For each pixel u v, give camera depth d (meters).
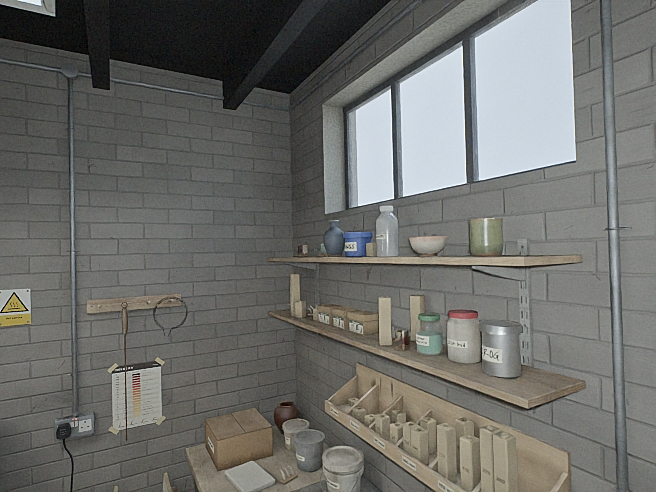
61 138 1.741
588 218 0.866
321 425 1.999
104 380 1.799
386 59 1.504
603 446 0.846
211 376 2.034
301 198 2.171
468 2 1.169
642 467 0.784
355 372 1.710
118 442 1.820
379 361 1.555
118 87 1.857
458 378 0.912
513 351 0.887
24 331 1.660
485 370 0.917
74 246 1.734
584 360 0.878
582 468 0.885
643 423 0.781
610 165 0.803
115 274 1.831
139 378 1.866
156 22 1.562
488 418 1.095
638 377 0.788
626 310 0.804
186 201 1.995
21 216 1.664
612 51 0.804
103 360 1.799
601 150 0.841
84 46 1.726
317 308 1.681
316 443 1.695
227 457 1.744
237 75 1.849
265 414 2.172
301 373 2.203
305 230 2.132
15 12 1.478
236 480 1.608
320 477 1.565
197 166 2.027
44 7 0.929
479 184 1.121
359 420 1.438
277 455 1.848
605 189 0.836
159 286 1.923
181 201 1.984
